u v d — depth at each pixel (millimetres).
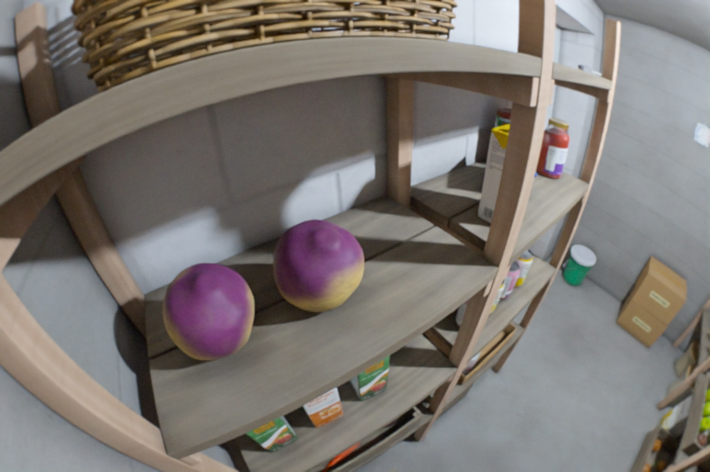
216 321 272
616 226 1478
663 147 994
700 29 327
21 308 103
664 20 524
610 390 1068
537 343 1447
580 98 1245
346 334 360
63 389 118
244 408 276
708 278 838
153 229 392
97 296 302
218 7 115
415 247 492
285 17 140
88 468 115
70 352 185
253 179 459
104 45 93
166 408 263
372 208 602
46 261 194
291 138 462
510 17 586
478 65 200
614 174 1384
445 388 727
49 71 176
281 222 531
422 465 1007
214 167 410
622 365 1163
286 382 305
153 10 94
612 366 1184
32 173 73
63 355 138
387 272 448
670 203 1052
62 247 239
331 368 320
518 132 325
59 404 117
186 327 257
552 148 651
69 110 76
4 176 61
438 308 384
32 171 73
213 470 302
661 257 1187
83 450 124
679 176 944
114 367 268
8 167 62
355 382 558
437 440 1099
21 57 125
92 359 224
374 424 546
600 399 1050
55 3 135
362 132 534
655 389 938
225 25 124
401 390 610
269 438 449
